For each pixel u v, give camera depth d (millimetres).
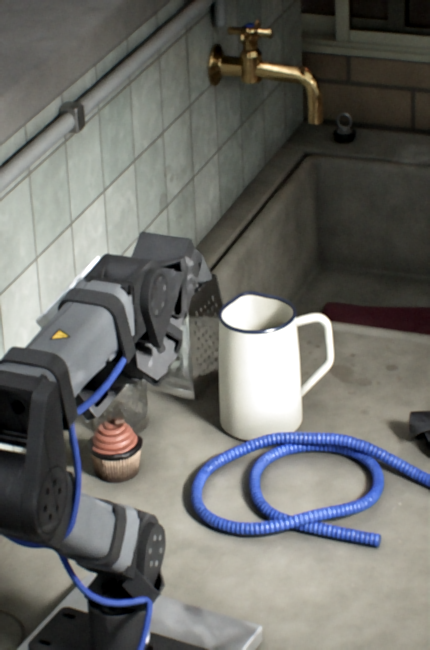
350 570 2053
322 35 3201
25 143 2225
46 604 2028
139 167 2553
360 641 1943
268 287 2892
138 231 2574
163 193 2643
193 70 2698
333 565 2063
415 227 3030
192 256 1886
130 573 1832
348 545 2094
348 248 3092
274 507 2169
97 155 2420
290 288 2994
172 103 2638
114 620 1855
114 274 1781
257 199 2923
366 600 2004
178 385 2398
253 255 2811
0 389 1614
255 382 2259
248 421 2282
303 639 1951
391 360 2456
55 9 2406
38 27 2348
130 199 2536
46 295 2323
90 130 2392
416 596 2005
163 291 1801
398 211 3031
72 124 2288
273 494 2193
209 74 2752
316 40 3165
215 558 2086
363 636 1950
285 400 2279
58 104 2296
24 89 2185
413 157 3035
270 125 3036
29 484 1593
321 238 3104
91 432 2337
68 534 1680
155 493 2208
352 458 2252
